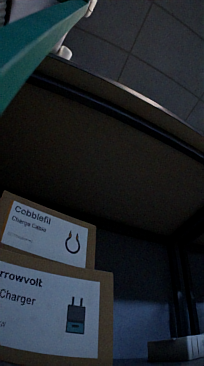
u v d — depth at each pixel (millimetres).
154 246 1228
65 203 1002
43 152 767
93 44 2063
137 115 639
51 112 641
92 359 320
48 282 382
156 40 1991
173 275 1063
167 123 658
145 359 632
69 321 350
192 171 815
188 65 2160
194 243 1292
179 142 673
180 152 746
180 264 1235
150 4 1717
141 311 940
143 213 1045
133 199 962
